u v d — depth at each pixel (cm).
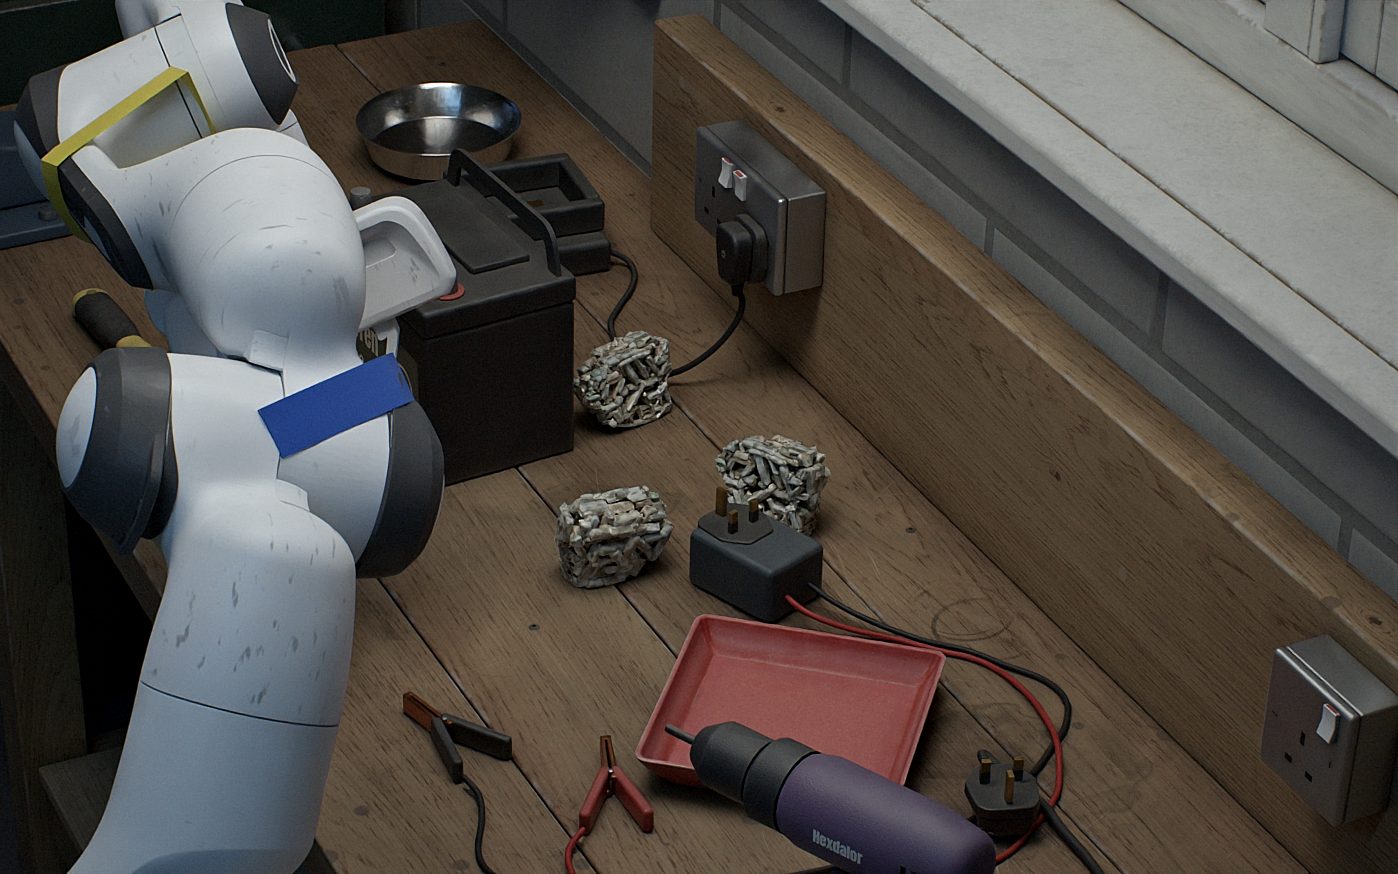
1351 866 213.5
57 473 319.7
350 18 340.7
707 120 278.0
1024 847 220.1
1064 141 231.1
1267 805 221.3
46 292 281.2
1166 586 227.2
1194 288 216.5
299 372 184.8
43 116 210.6
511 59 323.5
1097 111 235.4
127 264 198.0
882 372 259.0
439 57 323.5
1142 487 227.3
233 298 184.0
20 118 212.5
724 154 266.2
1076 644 240.6
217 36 212.0
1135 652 233.0
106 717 381.0
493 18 330.4
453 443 254.8
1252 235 219.9
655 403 265.9
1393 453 200.3
